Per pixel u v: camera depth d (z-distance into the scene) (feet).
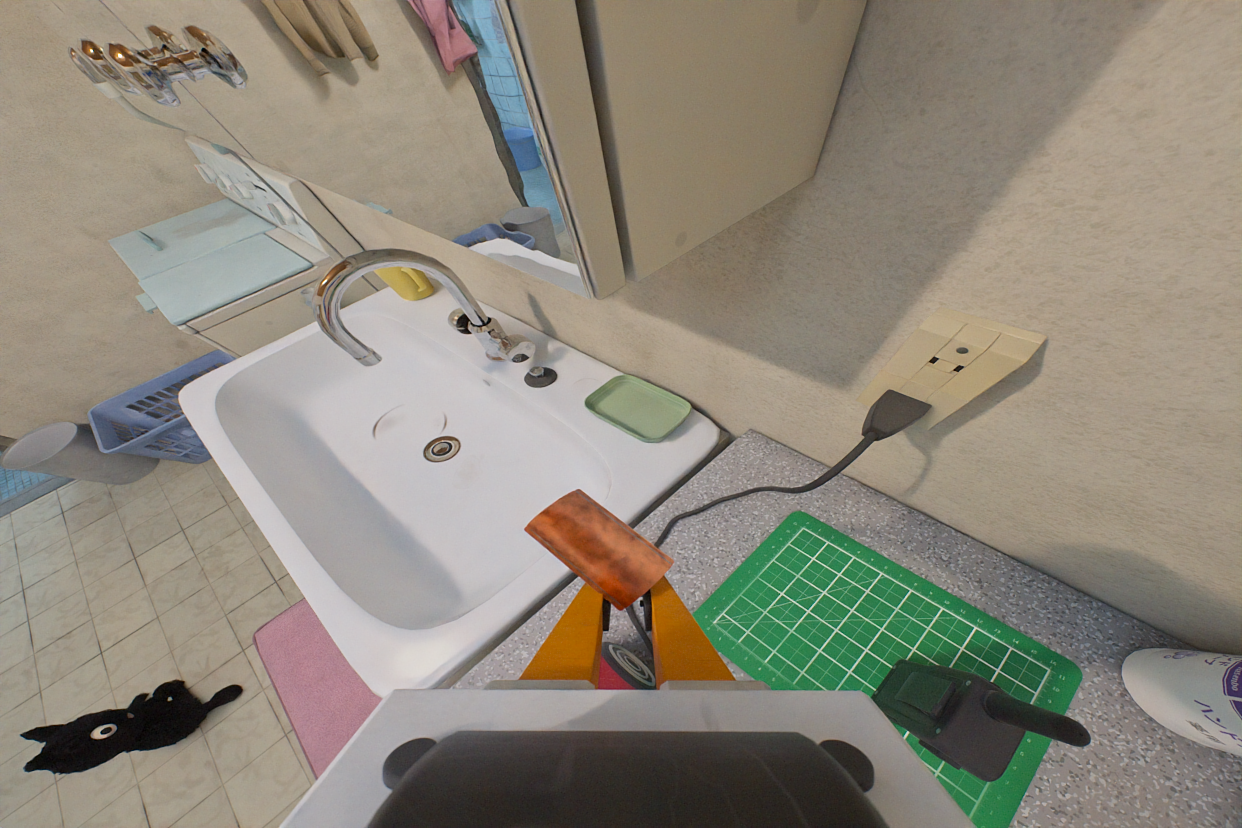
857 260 0.754
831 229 0.736
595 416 1.768
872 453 1.225
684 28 0.344
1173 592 0.934
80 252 3.922
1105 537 0.926
